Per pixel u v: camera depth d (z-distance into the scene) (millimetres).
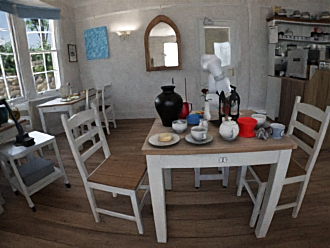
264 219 980
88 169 2082
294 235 1005
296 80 2566
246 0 3052
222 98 1078
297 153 2066
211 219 1285
